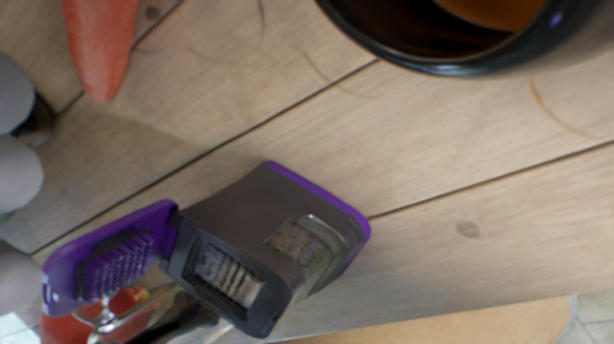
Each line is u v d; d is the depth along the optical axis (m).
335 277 0.416
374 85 0.320
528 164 0.306
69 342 0.570
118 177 0.490
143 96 0.414
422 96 0.310
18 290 0.076
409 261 0.390
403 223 0.372
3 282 0.075
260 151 0.393
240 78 0.362
